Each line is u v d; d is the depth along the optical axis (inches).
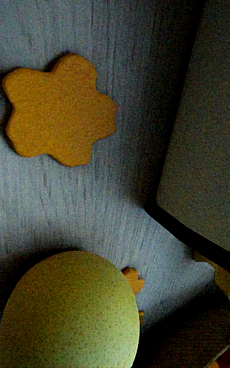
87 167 5.37
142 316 10.61
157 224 7.97
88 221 6.22
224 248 5.38
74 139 4.64
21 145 4.17
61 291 4.53
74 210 5.79
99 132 4.86
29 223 5.30
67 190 5.39
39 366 4.02
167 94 5.53
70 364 4.00
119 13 4.12
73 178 5.32
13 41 3.57
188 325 12.05
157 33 4.65
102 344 4.24
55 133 4.38
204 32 4.63
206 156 5.11
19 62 3.71
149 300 10.59
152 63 4.93
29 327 4.23
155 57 4.89
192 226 5.81
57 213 5.57
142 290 9.76
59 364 3.99
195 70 4.95
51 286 4.61
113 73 4.60
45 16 3.63
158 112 5.65
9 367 4.29
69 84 4.07
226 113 4.57
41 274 4.92
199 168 5.31
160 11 4.48
